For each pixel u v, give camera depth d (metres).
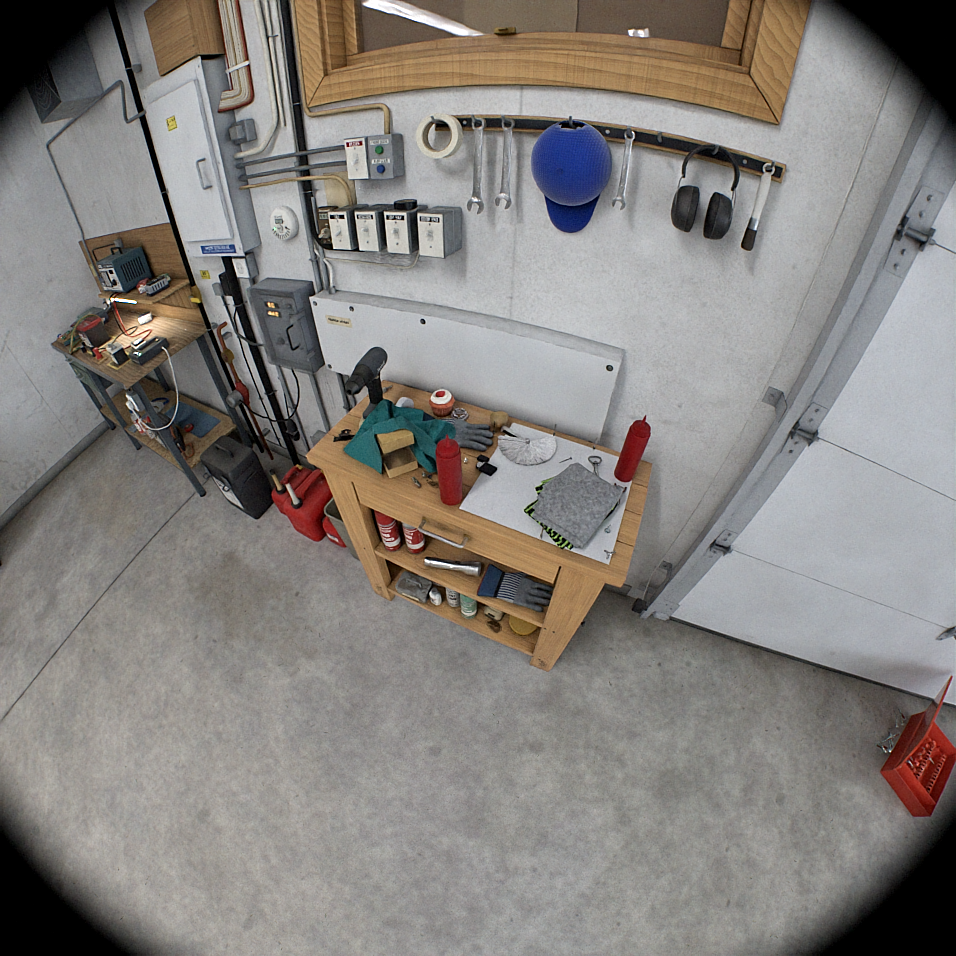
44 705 1.160
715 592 1.380
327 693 1.434
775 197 0.568
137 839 0.895
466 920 0.861
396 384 1.312
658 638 1.592
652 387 1.025
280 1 0.572
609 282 0.885
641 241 0.779
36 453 2.018
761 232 0.631
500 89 0.649
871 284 0.529
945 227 0.383
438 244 0.899
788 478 0.925
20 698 1.148
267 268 1.328
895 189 0.386
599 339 1.005
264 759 1.217
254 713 1.341
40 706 1.151
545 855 1.021
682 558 1.351
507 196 0.781
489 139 0.747
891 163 0.401
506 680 1.497
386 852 1.023
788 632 1.331
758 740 1.224
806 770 1.093
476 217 0.908
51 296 1.797
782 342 0.761
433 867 0.994
